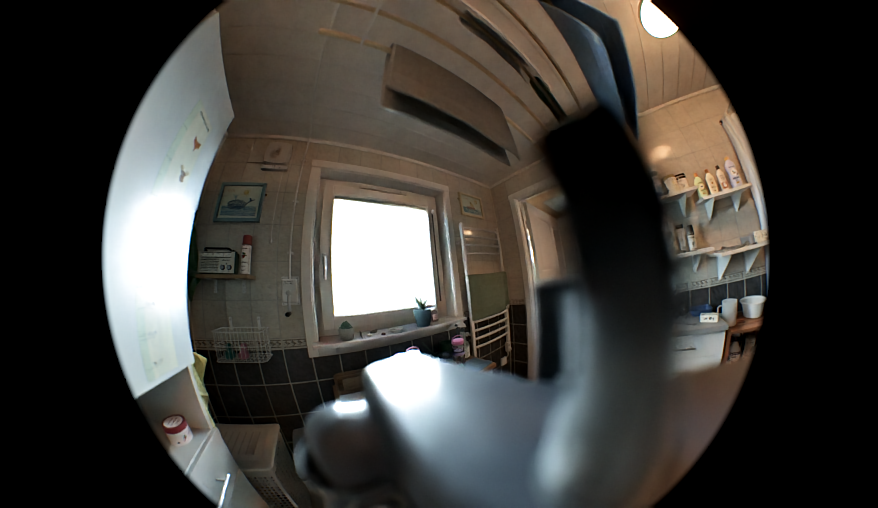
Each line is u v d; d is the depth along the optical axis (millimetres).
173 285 166
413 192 1450
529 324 1499
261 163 718
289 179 823
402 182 1277
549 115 875
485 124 457
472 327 1303
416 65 340
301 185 865
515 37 409
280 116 652
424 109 396
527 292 1541
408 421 107
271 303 691
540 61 509
